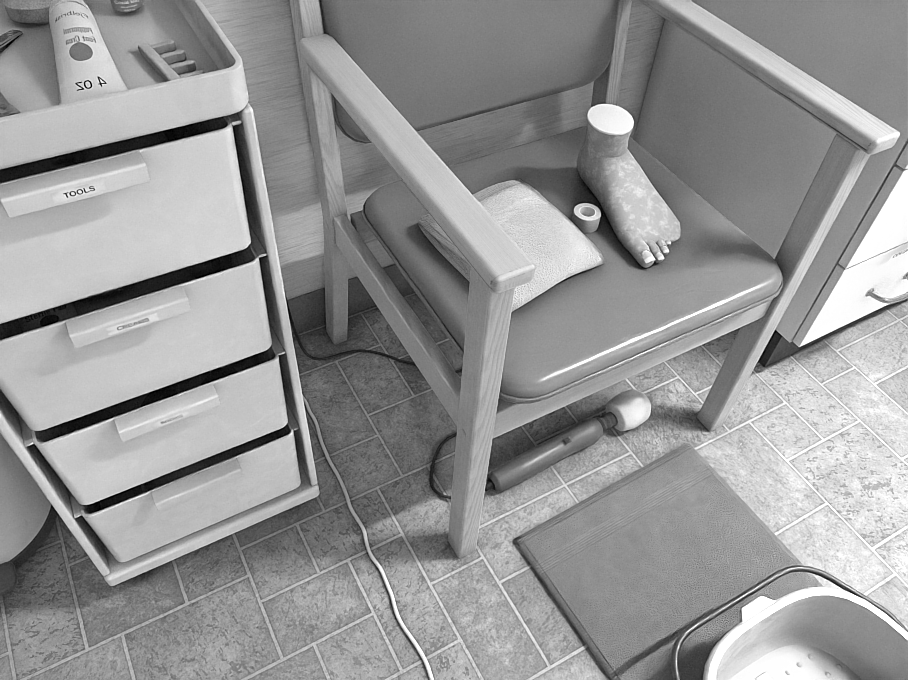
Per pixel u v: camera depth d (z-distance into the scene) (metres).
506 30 1.172
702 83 1.462
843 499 1.377
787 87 1.032
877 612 1.074
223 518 1.164
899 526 1.345
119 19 0.790
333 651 1.158
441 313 1.053
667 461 1.403
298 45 1.082
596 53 1.292
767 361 1.565
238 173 0.757
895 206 1.242
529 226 1.102
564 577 1.243
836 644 1.145
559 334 1.018
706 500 1.351
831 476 1.409
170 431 0.964
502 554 1.276
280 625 1.180
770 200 1.413
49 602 1.188
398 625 1.188
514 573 1.254
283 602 1.204
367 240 1.294
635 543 1.289
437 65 1.149
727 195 1.505
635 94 1.603
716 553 1.284
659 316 1.052
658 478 1.377
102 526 1.026
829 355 1.610
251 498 1.163
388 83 1.129
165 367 0.886
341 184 1.222
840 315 1.472
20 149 0.627
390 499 1.335
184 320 0.849
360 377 1.513
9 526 1.167
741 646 1.095
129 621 1.174
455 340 1.032
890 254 1.380
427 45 1.120
